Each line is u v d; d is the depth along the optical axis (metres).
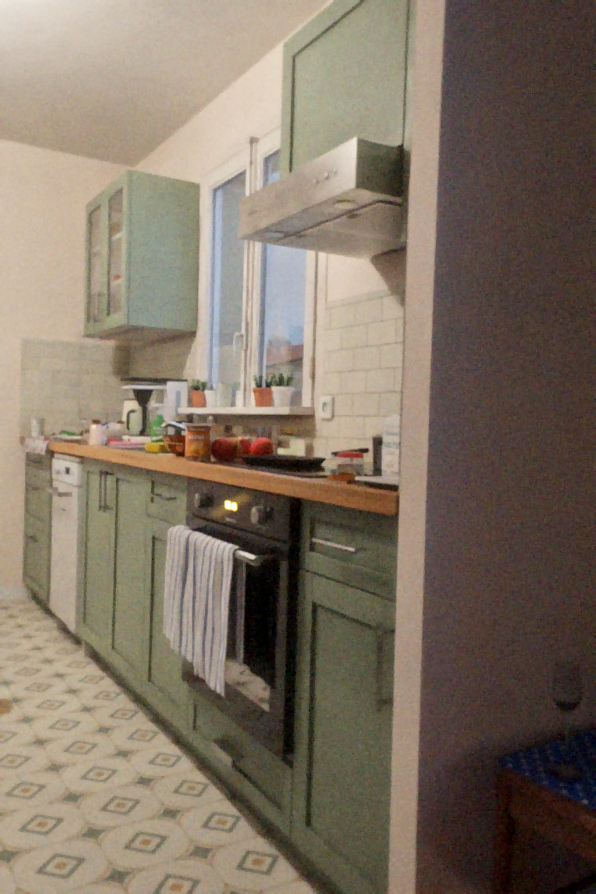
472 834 1.361
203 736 2.151
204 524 2.087
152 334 3.895
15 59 3.246
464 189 1.300
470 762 1.353
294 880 1.737
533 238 1.385
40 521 3.934
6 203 4.203
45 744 2.410
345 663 1.549
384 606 1.427
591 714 1.510
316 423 2.749
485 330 1.336
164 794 2.109
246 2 2.746
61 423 4.384
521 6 1.347
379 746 1.449
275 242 2.268
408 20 1.798
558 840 1.201
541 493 1.420
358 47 1.978
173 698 2.349
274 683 1.737
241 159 3.284
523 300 1.379
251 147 3.175
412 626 1.309
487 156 1.322
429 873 1.314
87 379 4.449
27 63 3.277
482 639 1.358
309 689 1.653
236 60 3.178
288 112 2.271
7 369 4.233
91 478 3.165
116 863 1.785
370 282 2.483
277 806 1.776
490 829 1.383
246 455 2.235
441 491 1.299
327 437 2.684
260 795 1.838
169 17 2.864
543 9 1.374
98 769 2.248
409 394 1.323
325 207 1.900
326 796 1.604
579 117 1.432
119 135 4.052
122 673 2.753
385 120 1.874
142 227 3.539
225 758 1.929
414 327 1.314
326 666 1.610
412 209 1.323
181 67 3.256
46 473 3.833
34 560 4.077
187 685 2.235
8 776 2.196
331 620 1.595
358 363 2.525
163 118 3.805
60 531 3.500
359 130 1.968
